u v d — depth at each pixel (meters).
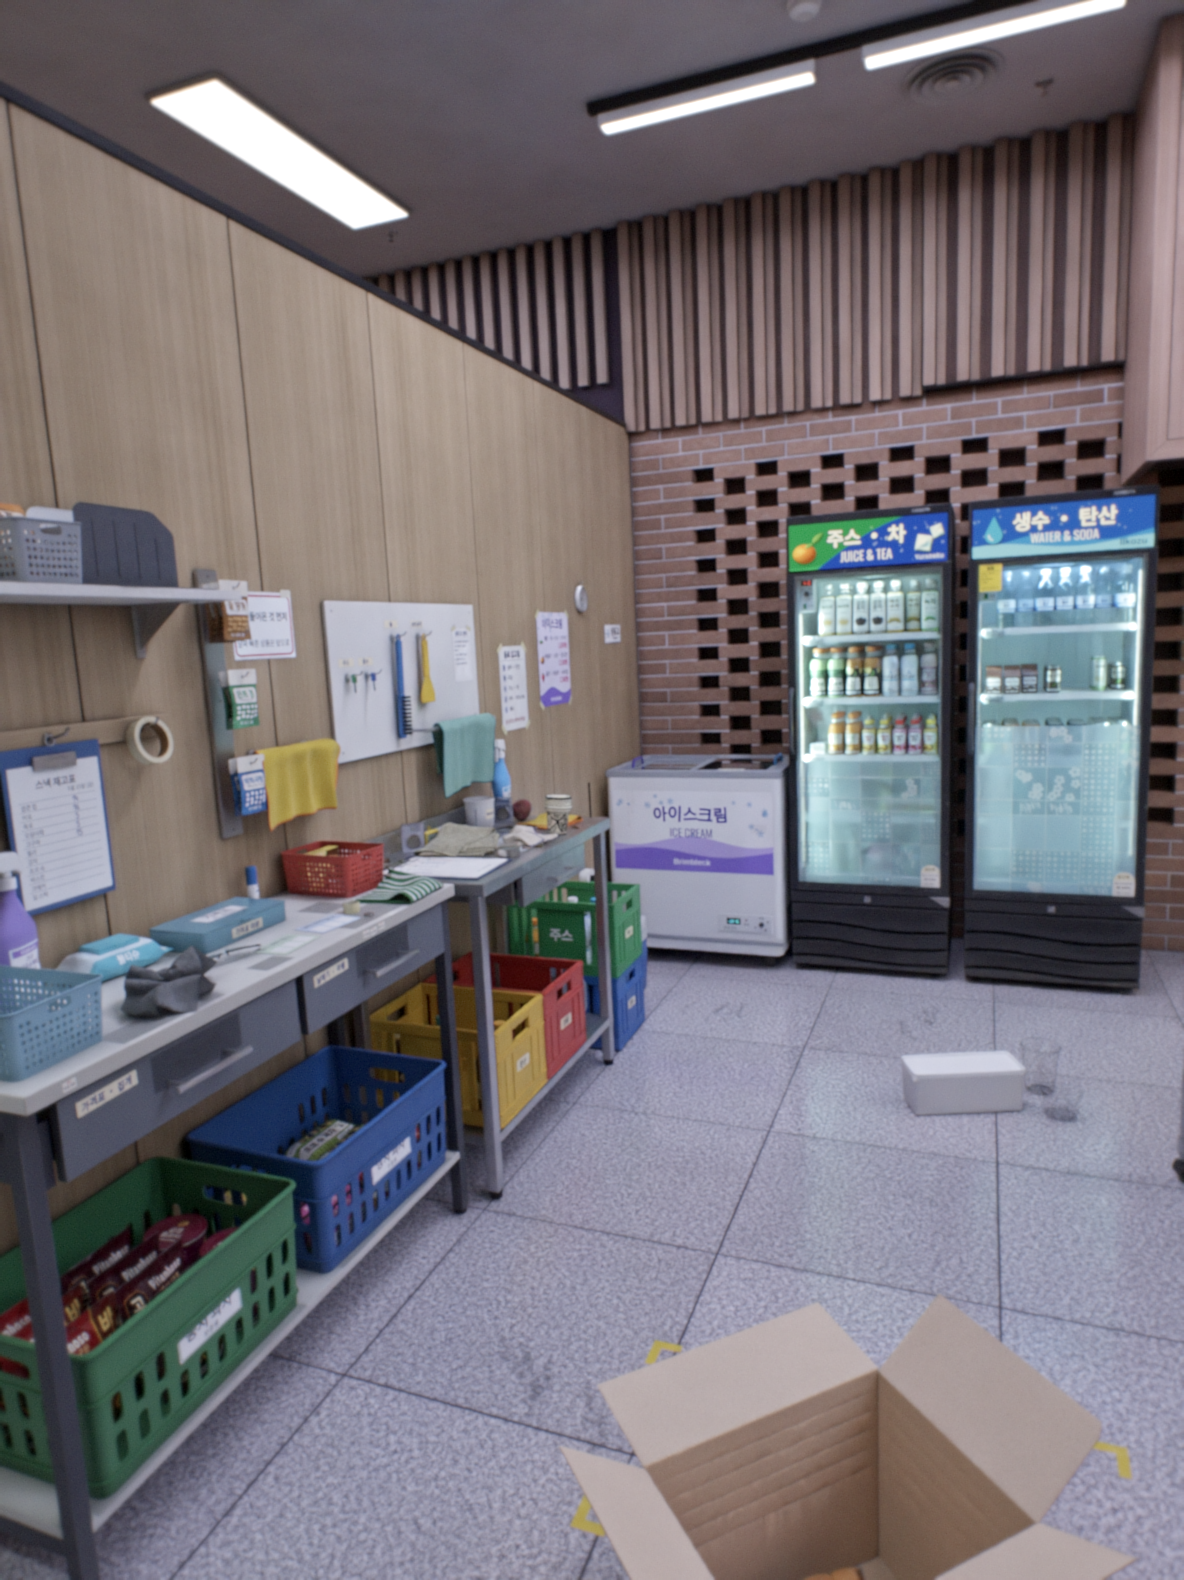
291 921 2.149
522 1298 2.198
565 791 4.060
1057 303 3.976
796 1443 1.449
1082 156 3.861
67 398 1.841
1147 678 3.560
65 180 1.831
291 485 2.437
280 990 1.835
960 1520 1.362
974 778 3.830
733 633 4.780
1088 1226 2.360
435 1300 2.205
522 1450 1.785
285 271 2.405
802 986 4.030
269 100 3.399
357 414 2.688
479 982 2.505
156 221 2.032
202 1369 1.738
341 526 2.628
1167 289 3.274
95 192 1.892
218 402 2.202
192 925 1.986
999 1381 1.382
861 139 3.870
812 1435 1.460
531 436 3.713
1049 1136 2.776
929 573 4.119
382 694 2.794
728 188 4.243
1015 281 3.991
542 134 3.716
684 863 4.270
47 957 1.817
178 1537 1.642
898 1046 3.414
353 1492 1.713
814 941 4.168
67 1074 1.405
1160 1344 1.969
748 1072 3.269
